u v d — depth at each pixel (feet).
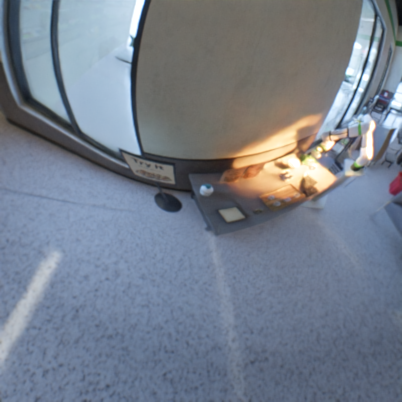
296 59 2.691
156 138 1.536
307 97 3.119
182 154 1.768
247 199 1.218
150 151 1.442
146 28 1.453
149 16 1.458
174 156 1.685
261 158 2.769
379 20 6.589
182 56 1.709
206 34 1.832
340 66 3.754
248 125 2.371
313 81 3.117
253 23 2.141
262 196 1.349
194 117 1.854
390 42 10.141
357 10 3.936
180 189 1.644
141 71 1.450
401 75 12.122
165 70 1.612
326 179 1.753
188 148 1.826
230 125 2.180
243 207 0.914
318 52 3.028
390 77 13.982
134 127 1.463
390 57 13.655
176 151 1.710
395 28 12.229
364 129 2.294
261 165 2.131
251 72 2.234
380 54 7.666
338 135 2.778
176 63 1.678
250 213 0.709
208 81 1.913
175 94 1.696
